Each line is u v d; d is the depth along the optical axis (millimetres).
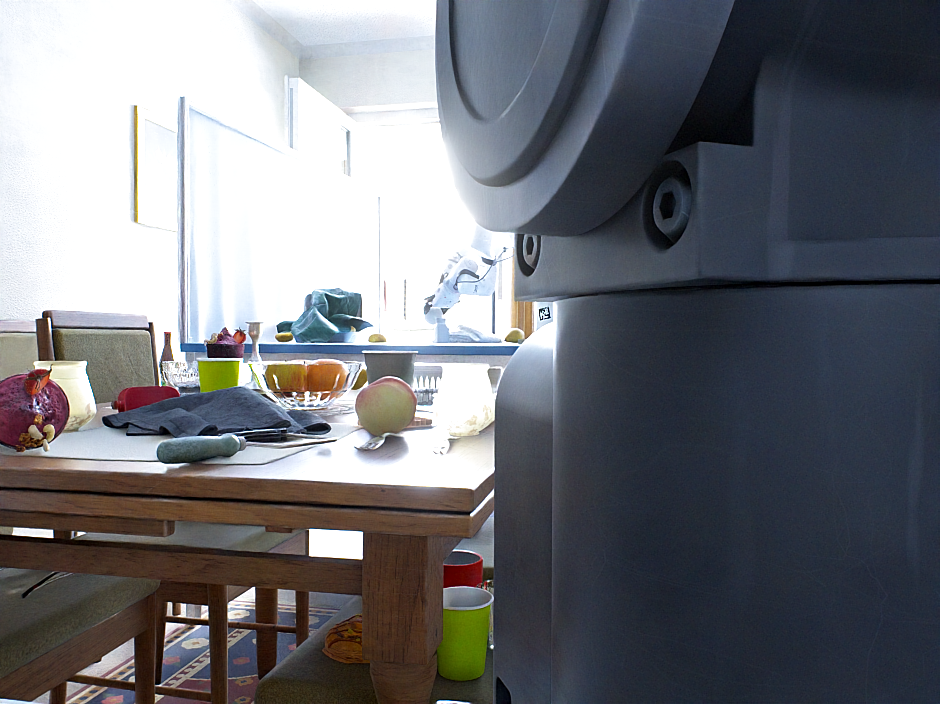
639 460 75
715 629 69
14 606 1177
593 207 74
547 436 110
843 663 64
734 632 68
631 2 58
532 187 76
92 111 2764
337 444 940
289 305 3004
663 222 69
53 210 2582
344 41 4320
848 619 64
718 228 65
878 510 63
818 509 65
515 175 78
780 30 63
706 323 70
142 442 946
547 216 76
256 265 2766
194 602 1516
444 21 100
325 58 4419
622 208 76
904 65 68
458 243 3101
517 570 123
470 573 1089
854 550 64
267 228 2850
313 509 702
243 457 829
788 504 66
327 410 1371
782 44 64
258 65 3975
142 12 3039
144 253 3064
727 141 69
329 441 898
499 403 132
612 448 78
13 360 2312
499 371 1252
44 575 1331
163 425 984
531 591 116
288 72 4319
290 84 3716
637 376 75
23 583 1287
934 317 62
